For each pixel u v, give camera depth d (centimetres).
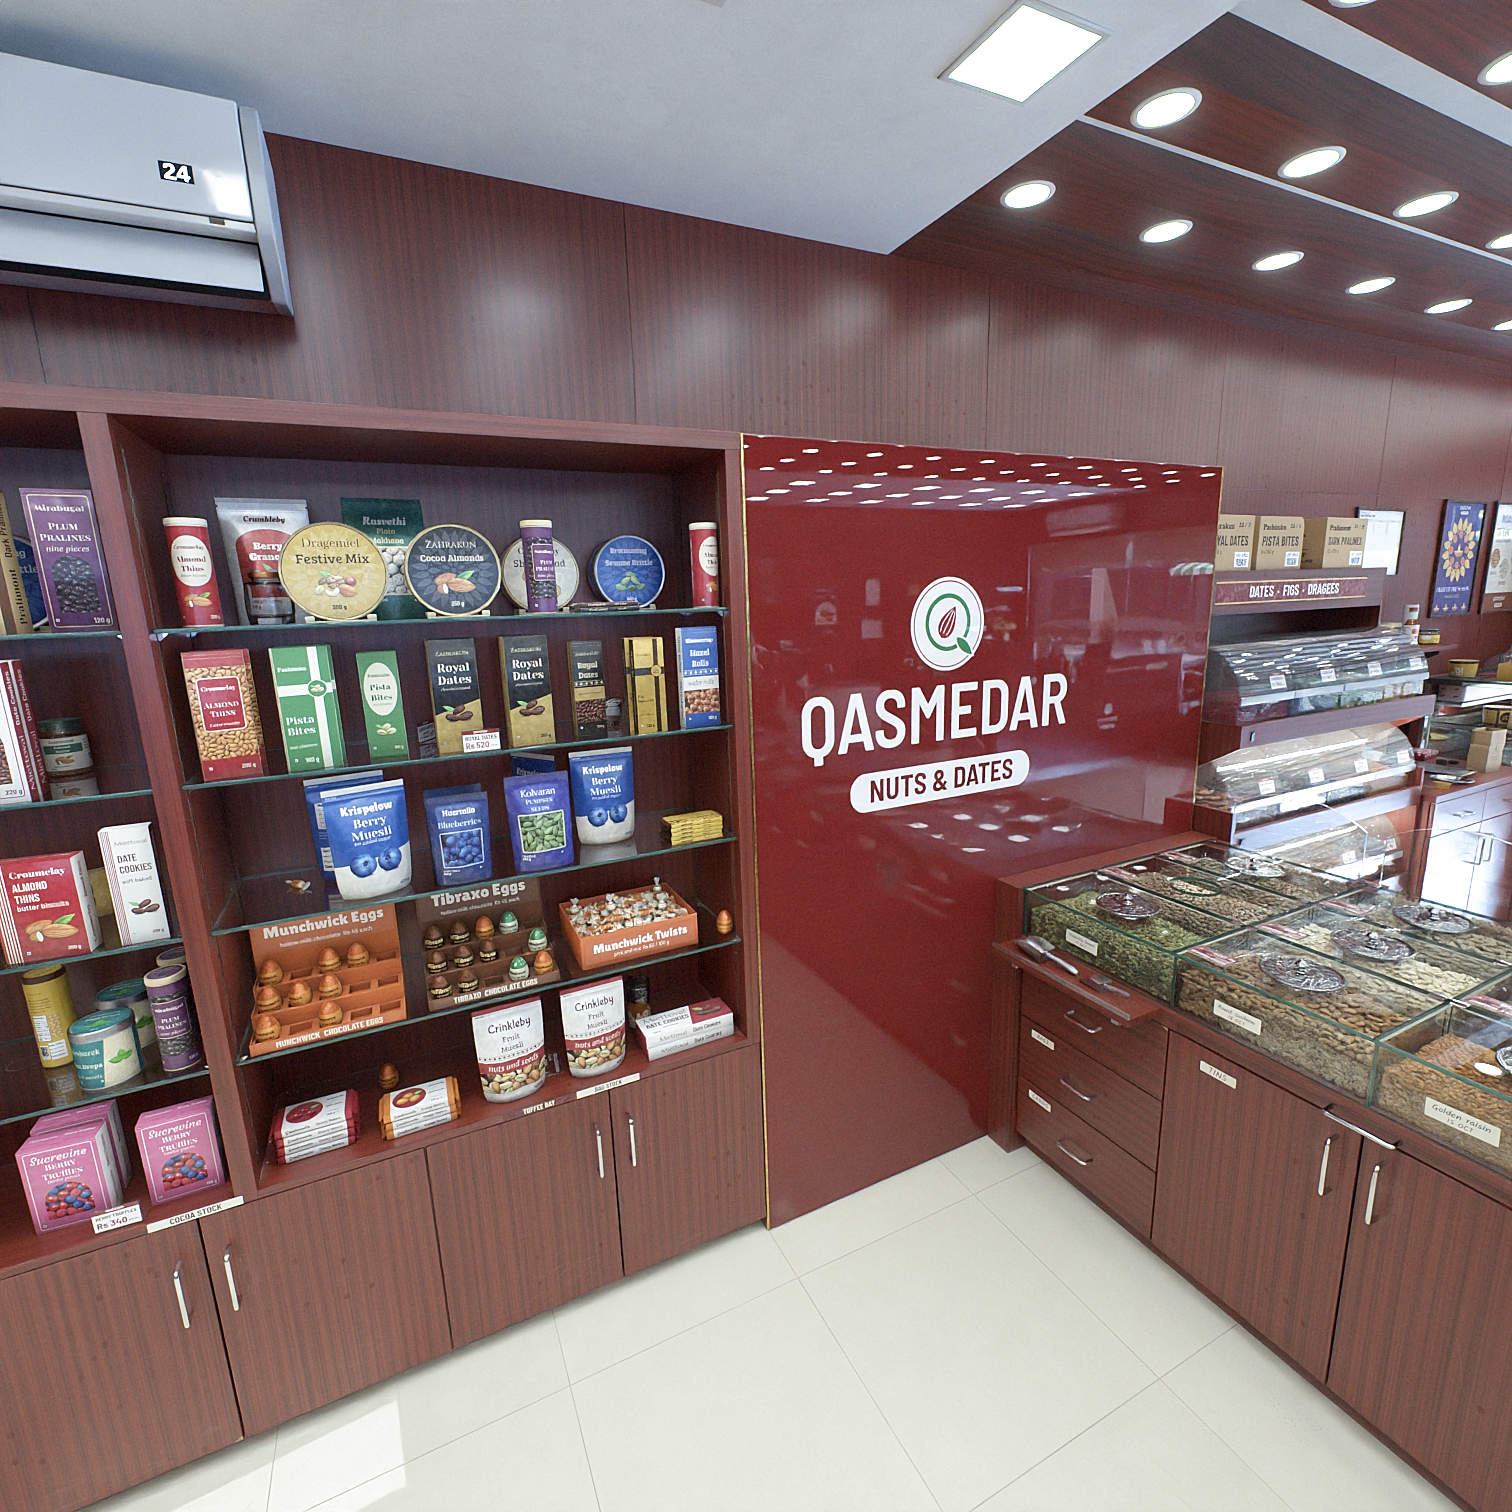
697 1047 200.0
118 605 129.8
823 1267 205.4
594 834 189.1
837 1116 221.9
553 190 181.2
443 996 169.3
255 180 137.9
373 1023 162.0
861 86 148.8
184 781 141.8
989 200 193.8
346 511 165.5
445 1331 179.0
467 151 165.4
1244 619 323.8
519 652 163.7
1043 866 242.6
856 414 227.0
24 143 124.2
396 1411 172.2
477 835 166.5
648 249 193.0
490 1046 177.4
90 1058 142.2
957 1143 246.9
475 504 184.2
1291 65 161.4
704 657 183.0
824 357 219.3
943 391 239.1
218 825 162.5
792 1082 212.3
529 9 126.7
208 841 153.0
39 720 155.2
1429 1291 143.6
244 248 143.2
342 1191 163.0
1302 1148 162.0
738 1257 209.5
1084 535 226.1
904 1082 231.6
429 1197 171.8
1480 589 411.8
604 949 185.3
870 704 202.3
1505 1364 134.3
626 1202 195.0
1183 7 131.3
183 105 131.9
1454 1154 136.6
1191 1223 188.9
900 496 195.4
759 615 183.4
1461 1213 137.5
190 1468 162.1
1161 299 264.9
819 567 188.4
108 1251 145.5
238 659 143.4
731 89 148.3
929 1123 239.5
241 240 143.4
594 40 134.2
